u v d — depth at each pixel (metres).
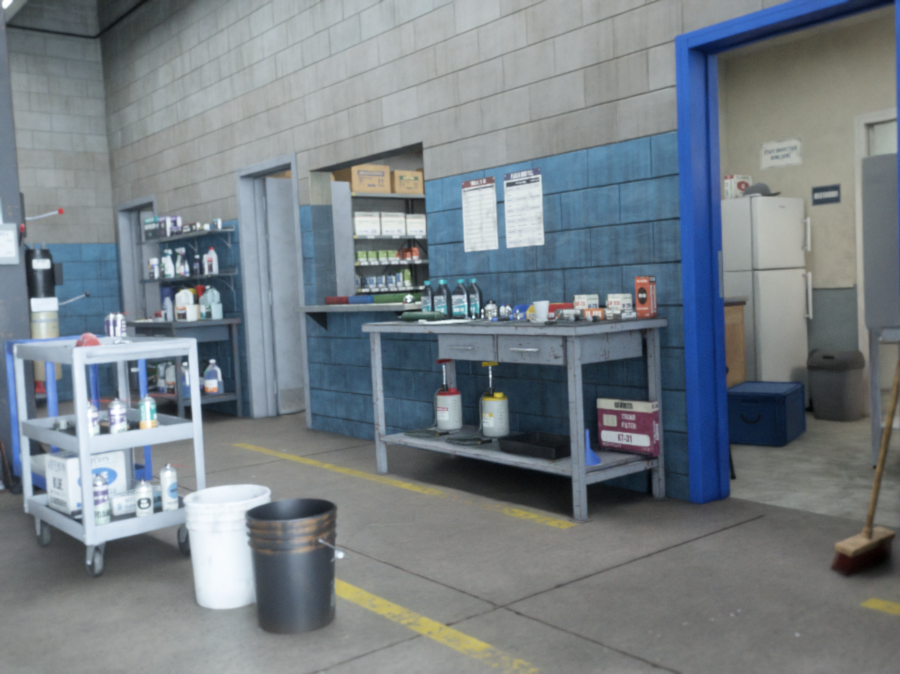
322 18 6.513
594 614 2.895
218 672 2.596
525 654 2.611
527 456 4.406
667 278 4.279
